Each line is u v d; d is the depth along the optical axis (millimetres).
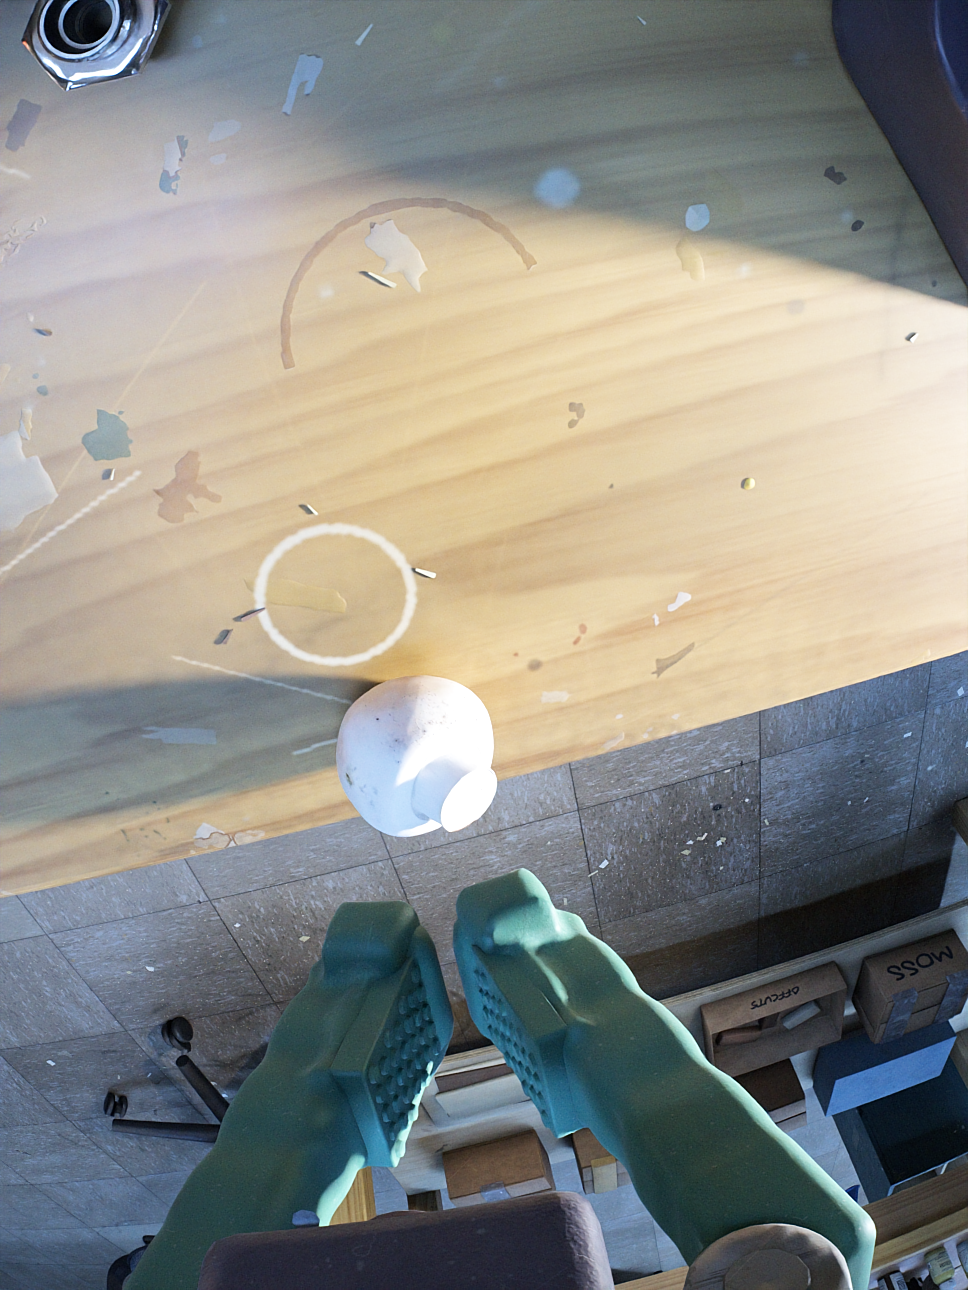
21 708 259
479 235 209
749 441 252
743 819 1550
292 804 297
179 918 1457
